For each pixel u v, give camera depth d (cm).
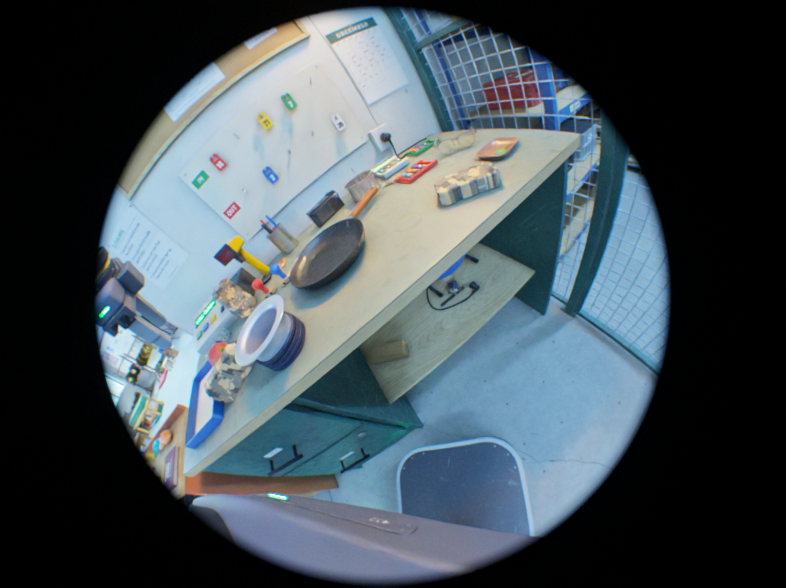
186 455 36.4
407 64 56.2
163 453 51.6
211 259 65.6
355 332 32.1
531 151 36.4
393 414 75.0
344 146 65.8
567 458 56.1
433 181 48.2
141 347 400.1
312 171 66.1
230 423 34.7
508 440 73.3
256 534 11.5
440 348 83.6
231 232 64.8
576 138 31.6
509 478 49.6
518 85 47.2
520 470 49.5
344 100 56.4
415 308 102.0
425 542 9.2
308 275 49.9
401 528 11.1
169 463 42.7
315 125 57.7
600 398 60.7
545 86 36.8
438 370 109.4
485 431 80.5
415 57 52.6
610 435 50.4
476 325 81.1
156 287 58.3
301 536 10.5
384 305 32.3
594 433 55.0
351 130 63.5
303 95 50.4
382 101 62.2
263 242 72.5
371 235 47.1
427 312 97.1
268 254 75.8
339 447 59.5
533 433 69.5
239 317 62.6
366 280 38.2
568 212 105.2
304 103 52.1
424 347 87.5
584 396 65.4
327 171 69.4
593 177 95.4
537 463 61.6
